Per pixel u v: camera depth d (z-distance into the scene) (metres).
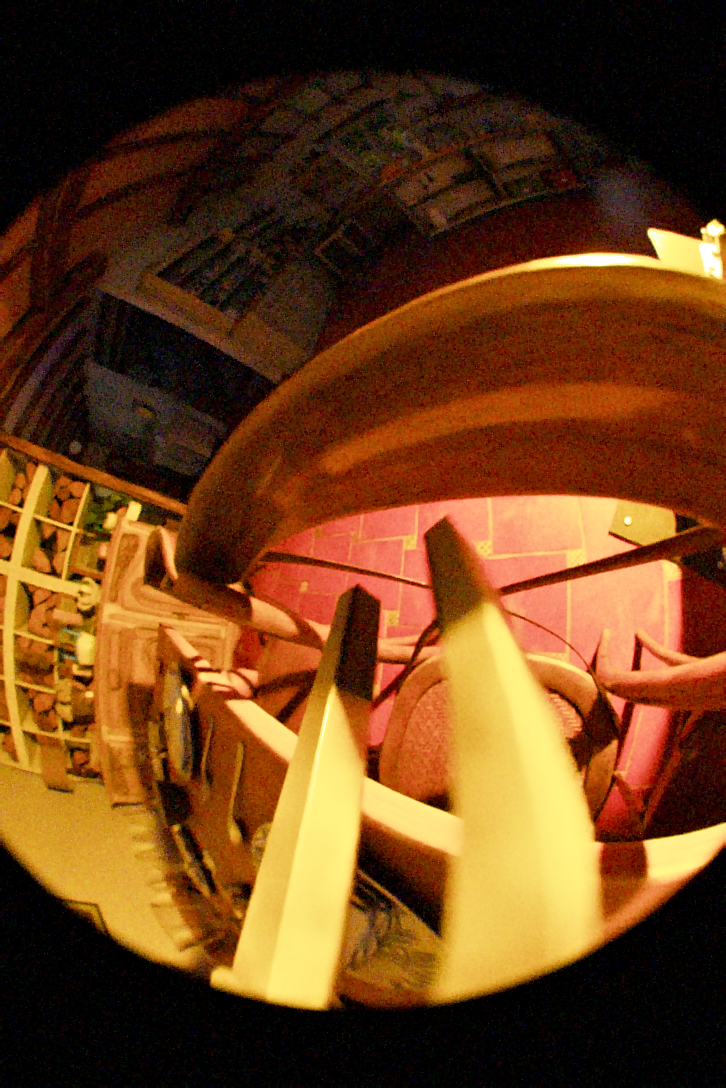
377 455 0.123
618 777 0.335
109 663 0.984
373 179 1.956
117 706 0.953
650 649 0.388
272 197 2.226
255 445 0.138
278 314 2.245
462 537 0.060
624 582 0.558
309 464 0.144
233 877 0.205
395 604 1.086
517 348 0.056
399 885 0.094
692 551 0.080
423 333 0.064
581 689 0.280
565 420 0.068
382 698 0.994
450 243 1.608
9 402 0.818
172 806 0.324
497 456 0.097
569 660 0.611
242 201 2.098
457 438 0.097
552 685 0.311
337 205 2.382
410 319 0.061
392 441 0.112
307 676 0.657
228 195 1.862
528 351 0.055
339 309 2.669
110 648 1.009
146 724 1.049
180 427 3.448
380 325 0.068
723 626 0.284
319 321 2.725
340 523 1.455
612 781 0.348
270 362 2.685
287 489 0.173
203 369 4.960
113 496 1.175
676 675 0.092
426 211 1.569
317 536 1.562
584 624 0.612
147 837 0.654
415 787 0.384
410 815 0.138
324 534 1.523
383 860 0.113
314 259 2.574
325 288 2.837
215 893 0.228
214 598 0.258
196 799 0.339
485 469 0.107
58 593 1.003
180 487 5.512
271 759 0.221
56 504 1.075
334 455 0.132
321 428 0.116
